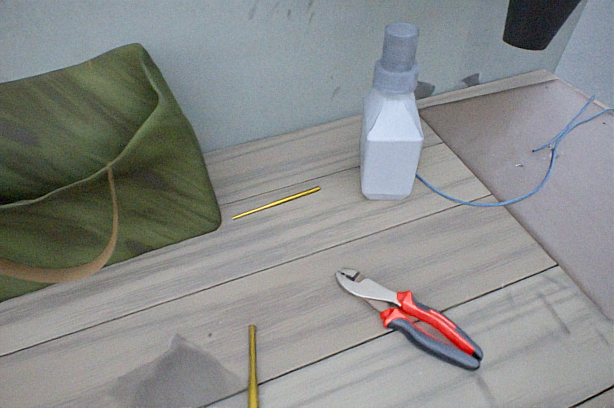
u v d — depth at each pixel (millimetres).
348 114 790
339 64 701
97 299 509
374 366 440
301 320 480
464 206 604
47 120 542
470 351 434
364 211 602
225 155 706
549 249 541
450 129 739
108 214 518
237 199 628
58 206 480
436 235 566
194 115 666
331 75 711
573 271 517
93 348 463
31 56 519
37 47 515
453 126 744
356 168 672
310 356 449
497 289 509
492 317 476
